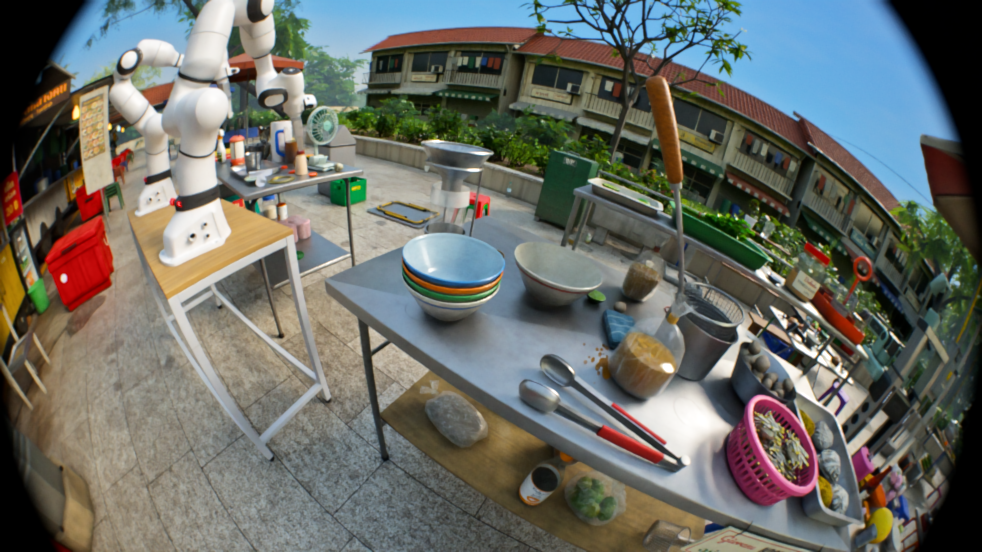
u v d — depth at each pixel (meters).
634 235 2.979
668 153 0.310
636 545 0.563
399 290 0.515
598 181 0.650
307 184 1.027
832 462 0.240
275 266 1.249
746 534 0.218
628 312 0.606
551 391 0.340
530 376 0.405
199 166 0.415
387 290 0.508
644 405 0.389
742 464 0.272
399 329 0.433
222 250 0.513
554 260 0.635
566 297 0.512
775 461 0.249
